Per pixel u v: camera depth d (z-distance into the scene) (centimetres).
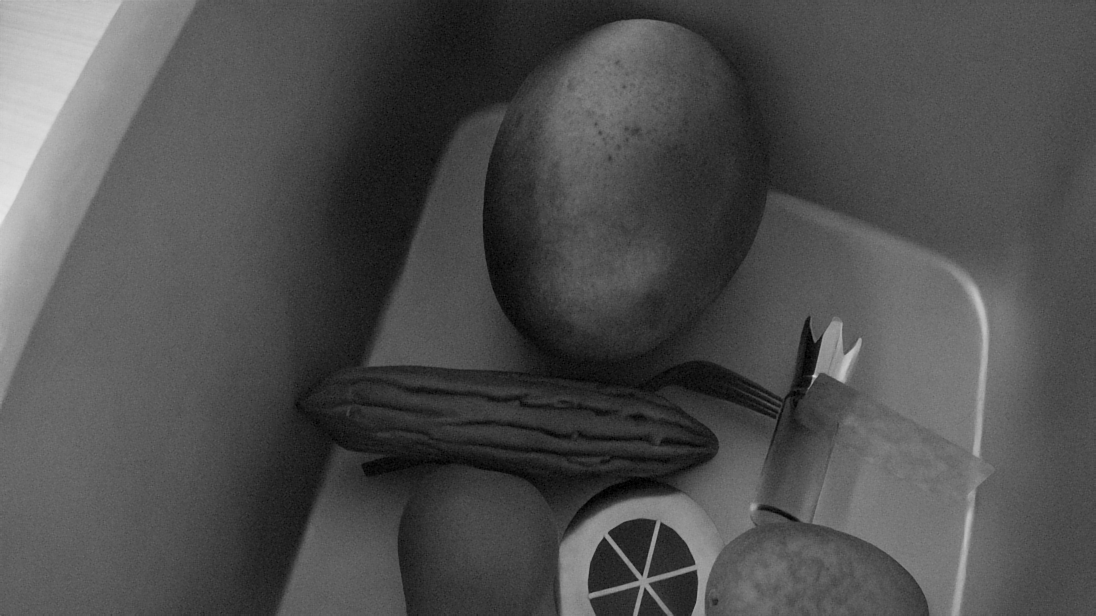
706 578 42.3
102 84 24.7
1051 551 33.7
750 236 40.7
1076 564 31.2
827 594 37.2
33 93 24.9
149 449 28.7
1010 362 43.3
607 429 40.3
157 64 24.9
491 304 47.7
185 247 28.5
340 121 37.8
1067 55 35.8
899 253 49.0
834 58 41.9
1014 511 38.5
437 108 48.8
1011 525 38.4
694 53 39.4
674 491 43.9
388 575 42.4
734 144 38.3
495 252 39.4
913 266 48.7
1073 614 30.3
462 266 48.5
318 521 43.3
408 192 47.5
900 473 43.7
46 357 22.5
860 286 48.2
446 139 50.9
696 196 37.3
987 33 37.1
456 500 37.0
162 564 30.7
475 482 37.7
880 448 42.9
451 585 36.5
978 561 41.2
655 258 36.9
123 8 25.8
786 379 46.2
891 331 47.2
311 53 33.9
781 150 47.7
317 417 39.1
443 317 47.4
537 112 38.8
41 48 25.6
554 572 38.9
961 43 38.2
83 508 25.4
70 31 25.8
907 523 43.3
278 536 40.4
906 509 43.6
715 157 37.8
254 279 33.6
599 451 40.4
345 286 42.2
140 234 25.9
